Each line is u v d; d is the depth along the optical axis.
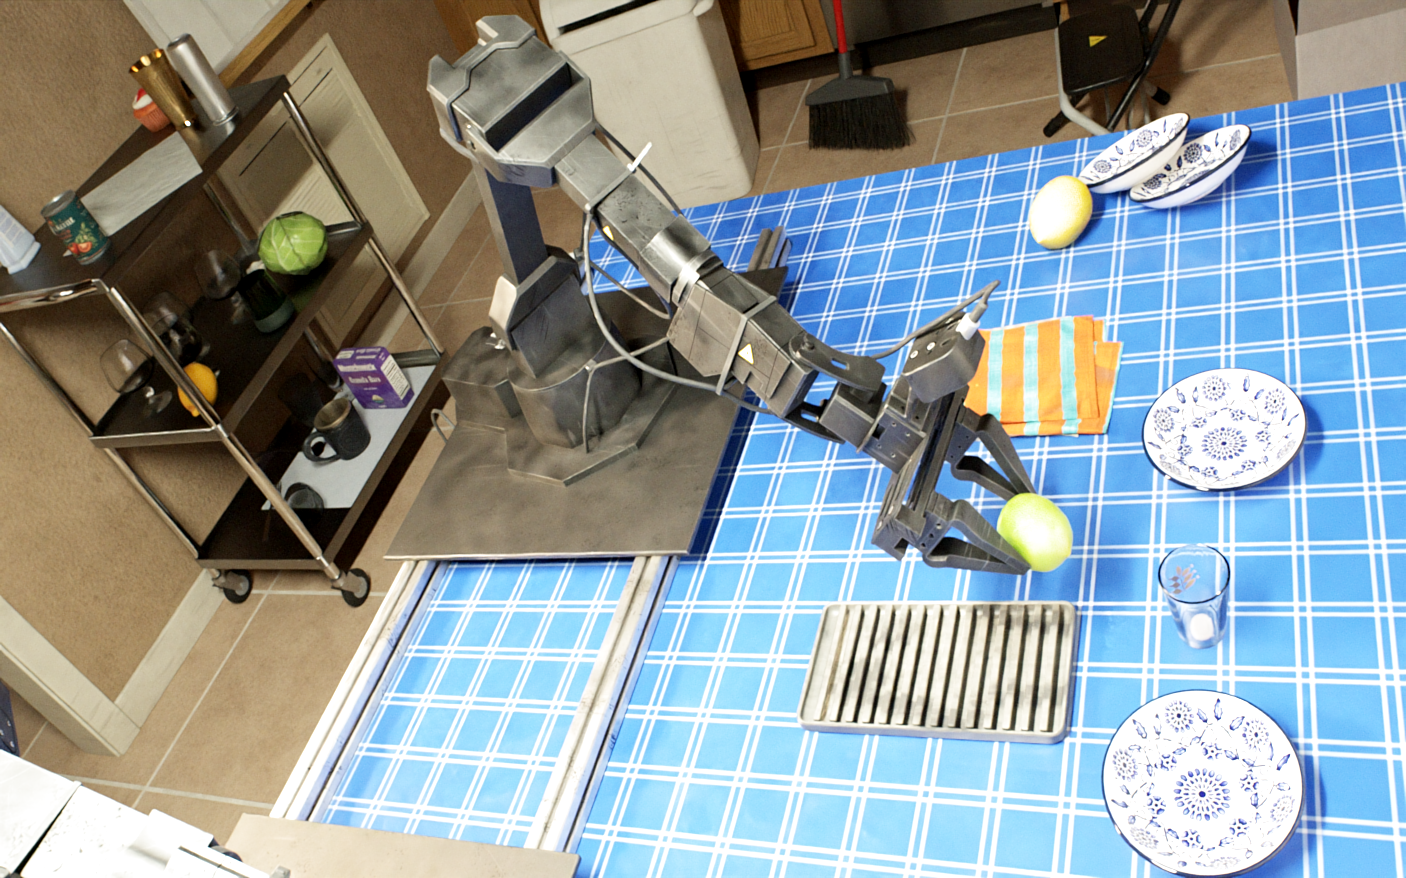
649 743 0.994
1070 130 2.763
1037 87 2.940
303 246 2.533
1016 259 1.234
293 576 2.770
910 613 0.975
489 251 3.487
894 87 2.934
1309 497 0.907
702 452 1.162
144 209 2.202
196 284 2.792
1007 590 0.957
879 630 0.976
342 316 3.191
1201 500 0.943
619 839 0.941
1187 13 2.902
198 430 2.284
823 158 3.108
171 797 2.416
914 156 2.946
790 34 3.250
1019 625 0.915
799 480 1.137
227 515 2.758
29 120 2.444
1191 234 1.156
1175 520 0.940
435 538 1.235
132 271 2.643
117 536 2.586
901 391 0.829
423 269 3.483
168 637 2.677
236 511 2.773
